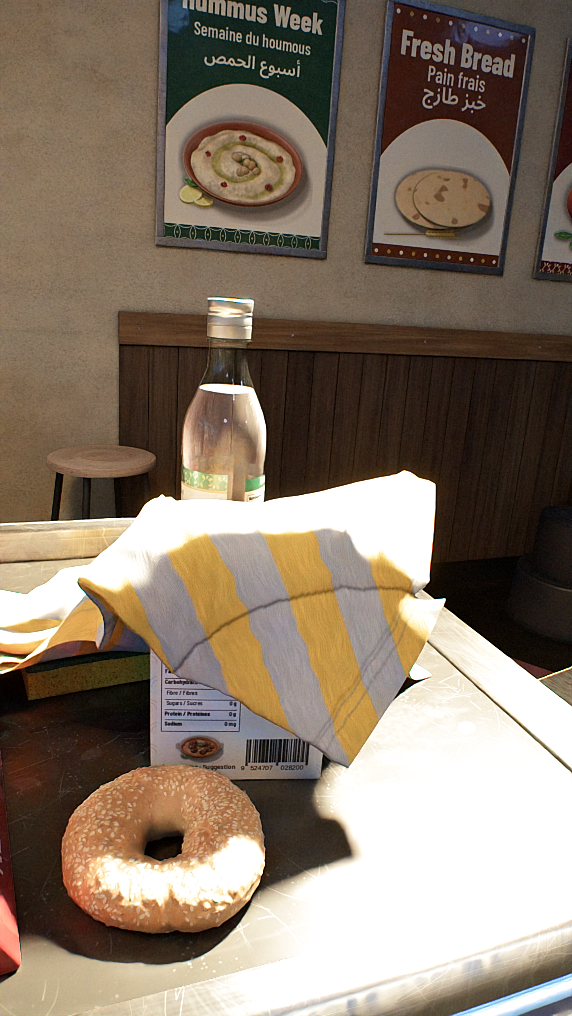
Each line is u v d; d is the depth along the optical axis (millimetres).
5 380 2093
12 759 373
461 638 543
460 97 2289
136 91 1975
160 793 321
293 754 368
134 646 421
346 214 2289
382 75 2179
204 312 2231
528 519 2930
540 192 2501
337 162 2227
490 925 255
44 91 1899
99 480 2281
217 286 2220
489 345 2601
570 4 2323
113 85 1951
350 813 351
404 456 2633
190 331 2217
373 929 286
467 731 425
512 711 449
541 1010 226
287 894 300
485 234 2471
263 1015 218
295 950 274
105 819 299
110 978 257
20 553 631
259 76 2065
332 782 373
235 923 284
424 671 487
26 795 347
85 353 2147
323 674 339
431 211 2377
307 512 336
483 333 2577
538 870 321
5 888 279
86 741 392
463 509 2800
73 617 358
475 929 253
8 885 283
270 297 2288
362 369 2470
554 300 2659
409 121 2257
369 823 345
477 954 245
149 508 334
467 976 246
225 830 298
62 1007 245
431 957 241
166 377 2246
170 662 324
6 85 1864
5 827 317
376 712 344
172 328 2195
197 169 2088
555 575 2459
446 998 246
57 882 298
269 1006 221
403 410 2573
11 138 1907
